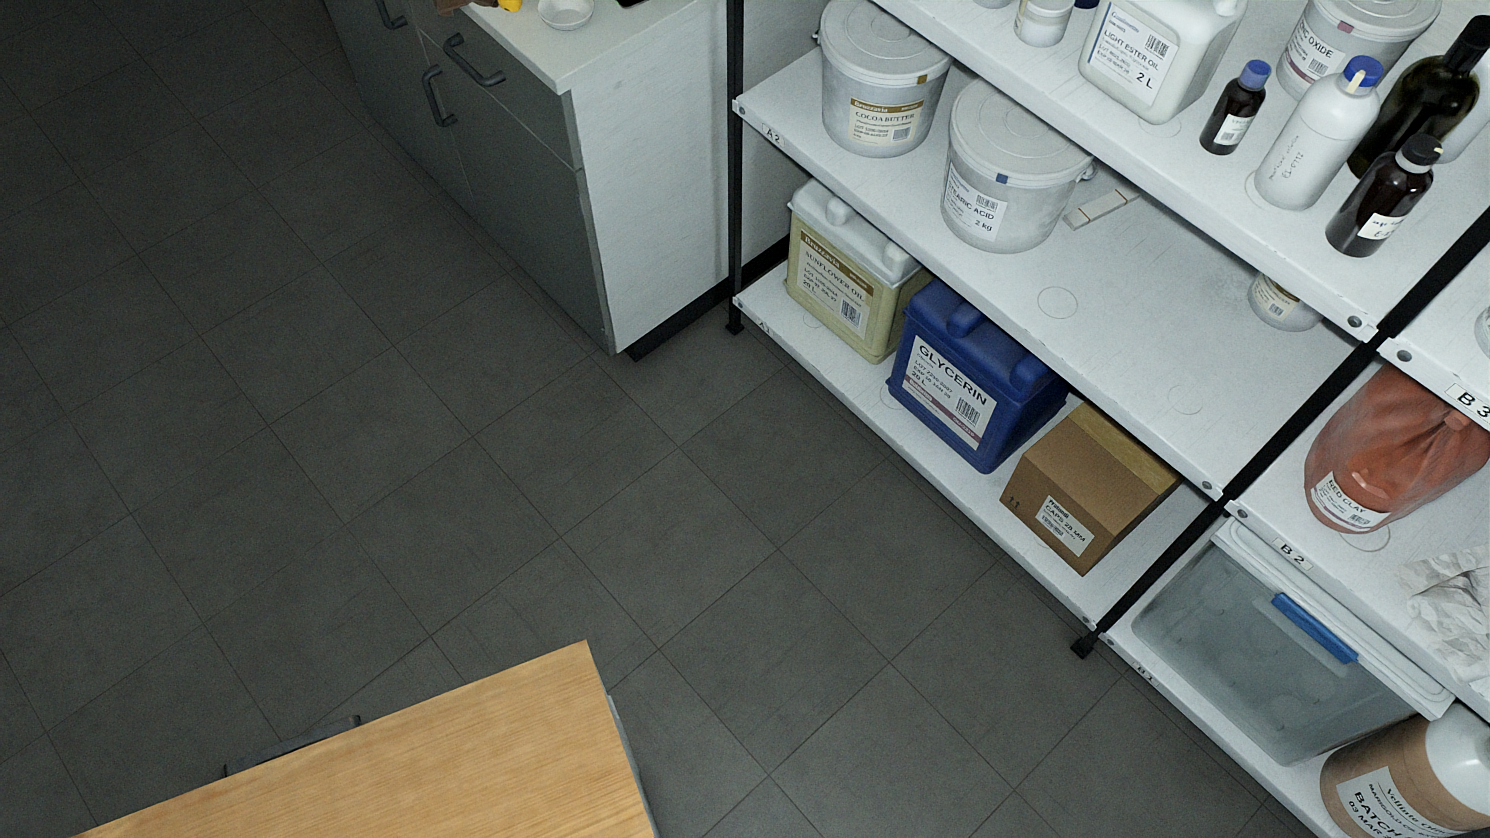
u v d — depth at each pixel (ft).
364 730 3.975
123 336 7.984
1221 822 6.274
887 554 7.131
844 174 5.672
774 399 7.749
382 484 7.367
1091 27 3.978
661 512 7.276
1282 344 5.131
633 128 5.946
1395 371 4.313
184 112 9.189
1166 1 3.671
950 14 4.369
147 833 3.784
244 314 8.097
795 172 7.558
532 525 7.218
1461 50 3.434
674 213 6.826
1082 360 5.073
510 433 7.584
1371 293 3.650
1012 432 6.374
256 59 9.536
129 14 9.829
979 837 6.220
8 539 7.132
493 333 8.027
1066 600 6.505
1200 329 5.172
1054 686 6.682
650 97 5.865
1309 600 4.915
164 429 7.576
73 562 7.052
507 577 7.024
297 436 7.556
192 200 8.678
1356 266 3.710
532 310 8.140
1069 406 7.165
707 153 6.624
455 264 8.362
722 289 8.064
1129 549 6.633
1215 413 4.928
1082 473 6.165
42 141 9.000
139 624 6.837
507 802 3.849
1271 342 5.136
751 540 7.175
